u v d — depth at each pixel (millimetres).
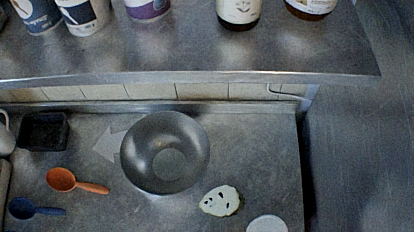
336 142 633
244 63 350
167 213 813
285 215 796
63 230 786
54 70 360
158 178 858
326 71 342
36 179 865
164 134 897
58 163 892
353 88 540
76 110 958
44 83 368
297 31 374
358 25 381
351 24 382
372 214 432
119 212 816
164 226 795
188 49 364
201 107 924
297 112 974
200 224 796
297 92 862
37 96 908
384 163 410
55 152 911
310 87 841
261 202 819
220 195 786
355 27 379
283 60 351
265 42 366
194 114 960
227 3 333
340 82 353
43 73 359
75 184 822
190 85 848
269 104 900
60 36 391
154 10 376
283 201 816
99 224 798
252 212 806
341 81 351
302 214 794
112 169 880
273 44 364
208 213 774
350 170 547
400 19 345
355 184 517
